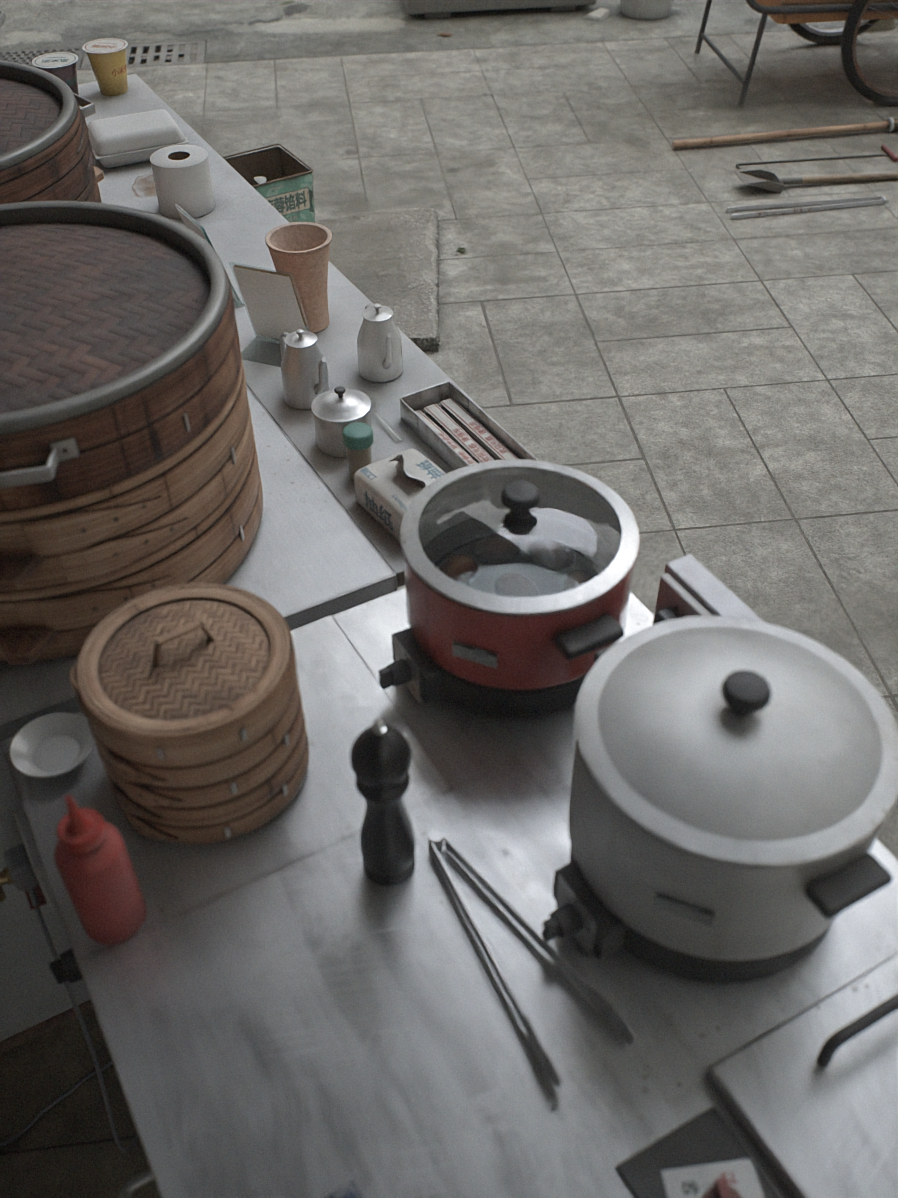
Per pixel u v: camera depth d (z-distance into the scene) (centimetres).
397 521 146.2
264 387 175.8
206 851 114.8
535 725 126.2
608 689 100.4
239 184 228.9
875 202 391.3
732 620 107.1
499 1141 94.1
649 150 427.2
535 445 293.9
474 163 420.6
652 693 98.2
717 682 98.2
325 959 106.1
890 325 334.7
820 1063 96.2
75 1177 165.9
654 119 448.8
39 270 133.4
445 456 160.5
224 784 108.8
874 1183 89.6
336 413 158.5
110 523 123.2
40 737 124.7
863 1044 97.7
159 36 526.4
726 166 416.2
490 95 469.1
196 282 135.0
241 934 108.1
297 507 154.3
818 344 327.5
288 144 435.2
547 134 439.2
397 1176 92.2
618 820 93.6
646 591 254.0
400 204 396.5
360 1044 100.2
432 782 120.7
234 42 519.3
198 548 134.8
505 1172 92.4
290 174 339.1
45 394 117.4
